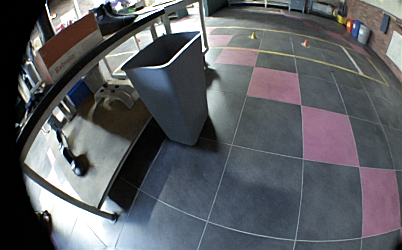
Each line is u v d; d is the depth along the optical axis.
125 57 2.379
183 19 3.802
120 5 4.251
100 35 0.463
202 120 1.076
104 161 0.753
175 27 3.223
